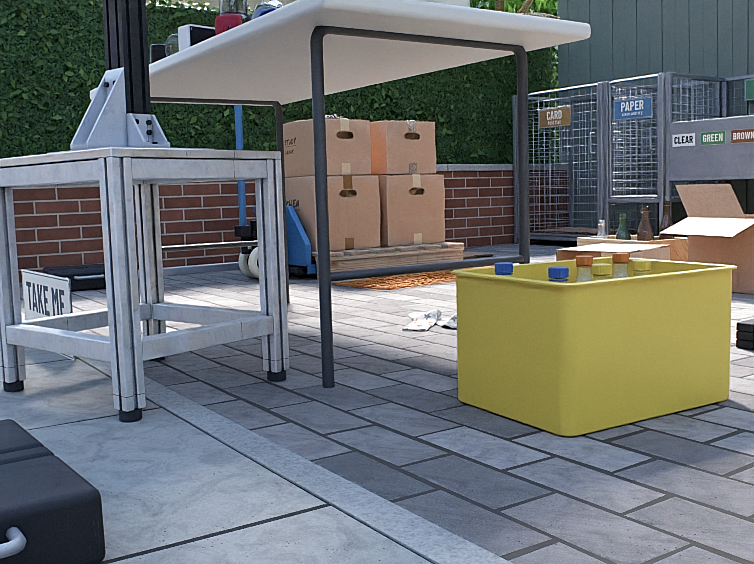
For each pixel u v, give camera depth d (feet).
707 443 4.047
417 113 17.604
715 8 16.031
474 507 3.318
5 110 13.032
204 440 4.346
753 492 3.366
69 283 6.521
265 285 5.610
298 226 12.298
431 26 5.330
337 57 6.461
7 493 2.813
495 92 18.817
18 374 5.567
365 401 5.076
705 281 4.604
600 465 3.780
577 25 5.820
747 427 4.268
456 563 2.812
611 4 18.114
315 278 12.468
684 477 3.574
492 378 4.667
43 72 13.391
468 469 3.785
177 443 4.303
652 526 3.084
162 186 14.126
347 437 4.331
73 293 11.414
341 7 4.756
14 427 3.644
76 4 13.595
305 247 12.128
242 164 5.300
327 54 6.305
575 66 19.151
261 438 4.334
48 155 4.917
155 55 7.818
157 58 7.818
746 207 15.892
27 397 5.392
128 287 4.683
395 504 3.366
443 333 7.405
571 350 4.145
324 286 5.354
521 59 6.167
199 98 8.874
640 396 4.413
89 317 5.978
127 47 5.306
